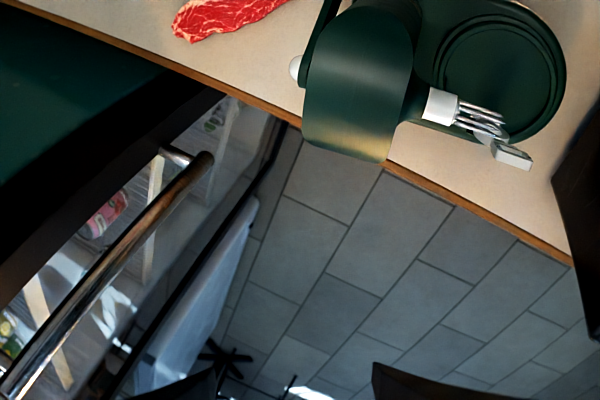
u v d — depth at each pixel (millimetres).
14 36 476
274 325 2193
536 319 1607
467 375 1960
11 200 293
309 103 206
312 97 204
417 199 1485
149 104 450
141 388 1180
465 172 378
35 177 320
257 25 365
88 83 445
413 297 1758
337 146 224
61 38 505
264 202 1726
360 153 222
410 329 1880
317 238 1741
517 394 1944
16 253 267
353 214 1615
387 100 192
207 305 1566
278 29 361
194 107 509
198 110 528
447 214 1477
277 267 1919
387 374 132
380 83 190
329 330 2067
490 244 1483
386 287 1774
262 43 374
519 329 1670
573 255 248
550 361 1724
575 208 269
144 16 394
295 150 1540
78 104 411
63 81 433
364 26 190
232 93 413
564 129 319
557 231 375
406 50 185
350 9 195
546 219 373
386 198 1527
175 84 498
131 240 353
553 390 1843
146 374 1080
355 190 1552
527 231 388
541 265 1453
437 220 1505
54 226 310
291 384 2384
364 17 192
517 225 388
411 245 1607
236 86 408
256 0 341
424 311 1785
